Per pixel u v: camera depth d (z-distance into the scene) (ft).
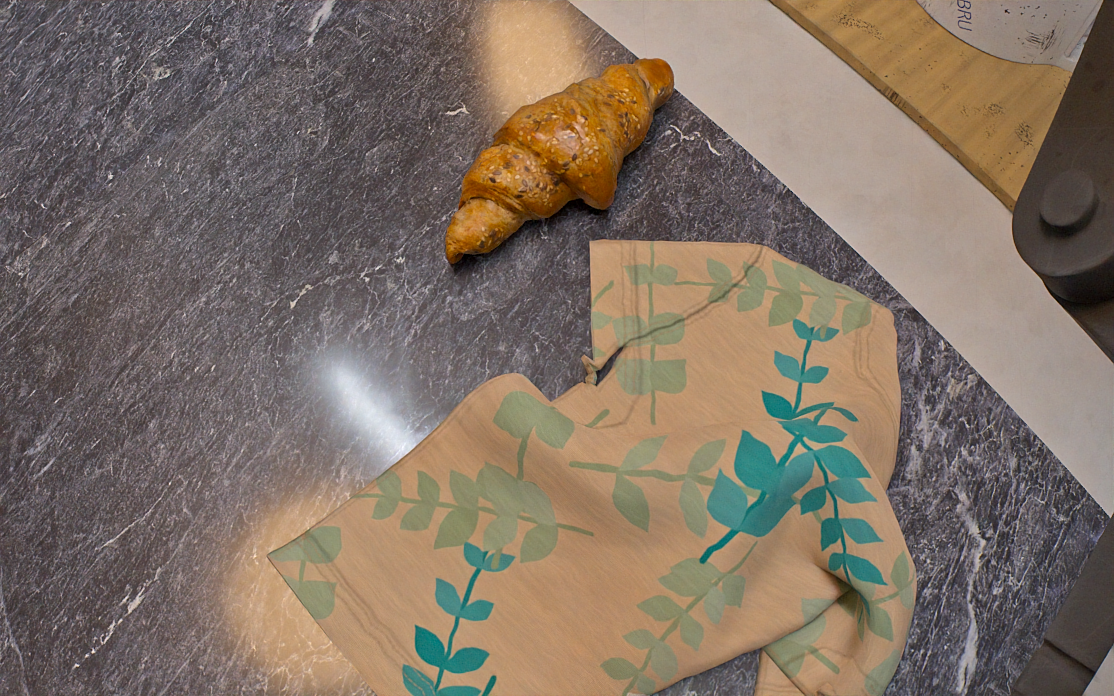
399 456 1.439
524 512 1.373
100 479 1.414
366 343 1.511
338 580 1.346
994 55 1.730
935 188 1.648
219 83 1.717
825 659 1.270
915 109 1.677
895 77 1.698
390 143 1.660
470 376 1.491
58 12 1.808
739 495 1.231
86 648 1.307
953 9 1.714
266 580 1.361
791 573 1.298
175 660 1.308
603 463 1.289
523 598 1.327
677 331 1.507
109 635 1.317
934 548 1.386
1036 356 1.519
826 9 1.762
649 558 1.304
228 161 1.646
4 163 1.652
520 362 1.501
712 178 1.638
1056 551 1.379
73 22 1.794
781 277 1.546
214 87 1.713
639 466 1.281
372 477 1.426
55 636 1.312
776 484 1.226
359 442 1.447
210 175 1.634
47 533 1.376
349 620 1.323
